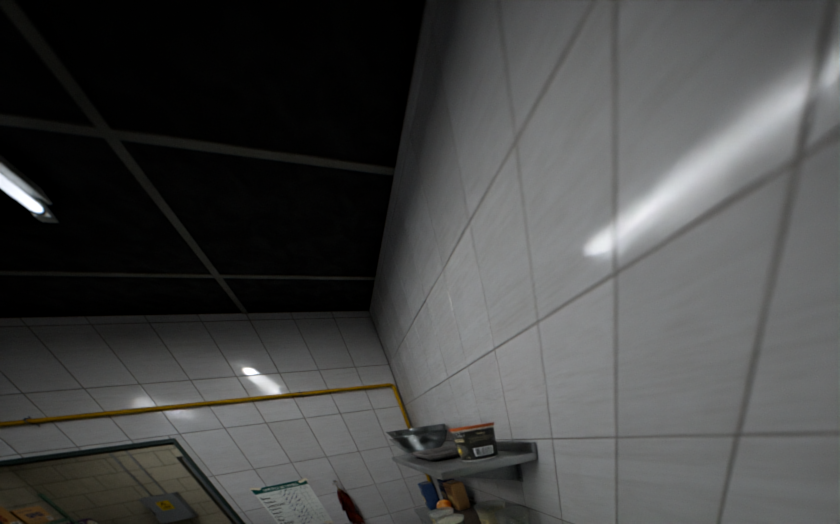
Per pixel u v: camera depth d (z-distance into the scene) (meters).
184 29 0.477
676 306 0.372
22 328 1.197
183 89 0.552
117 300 1.174
